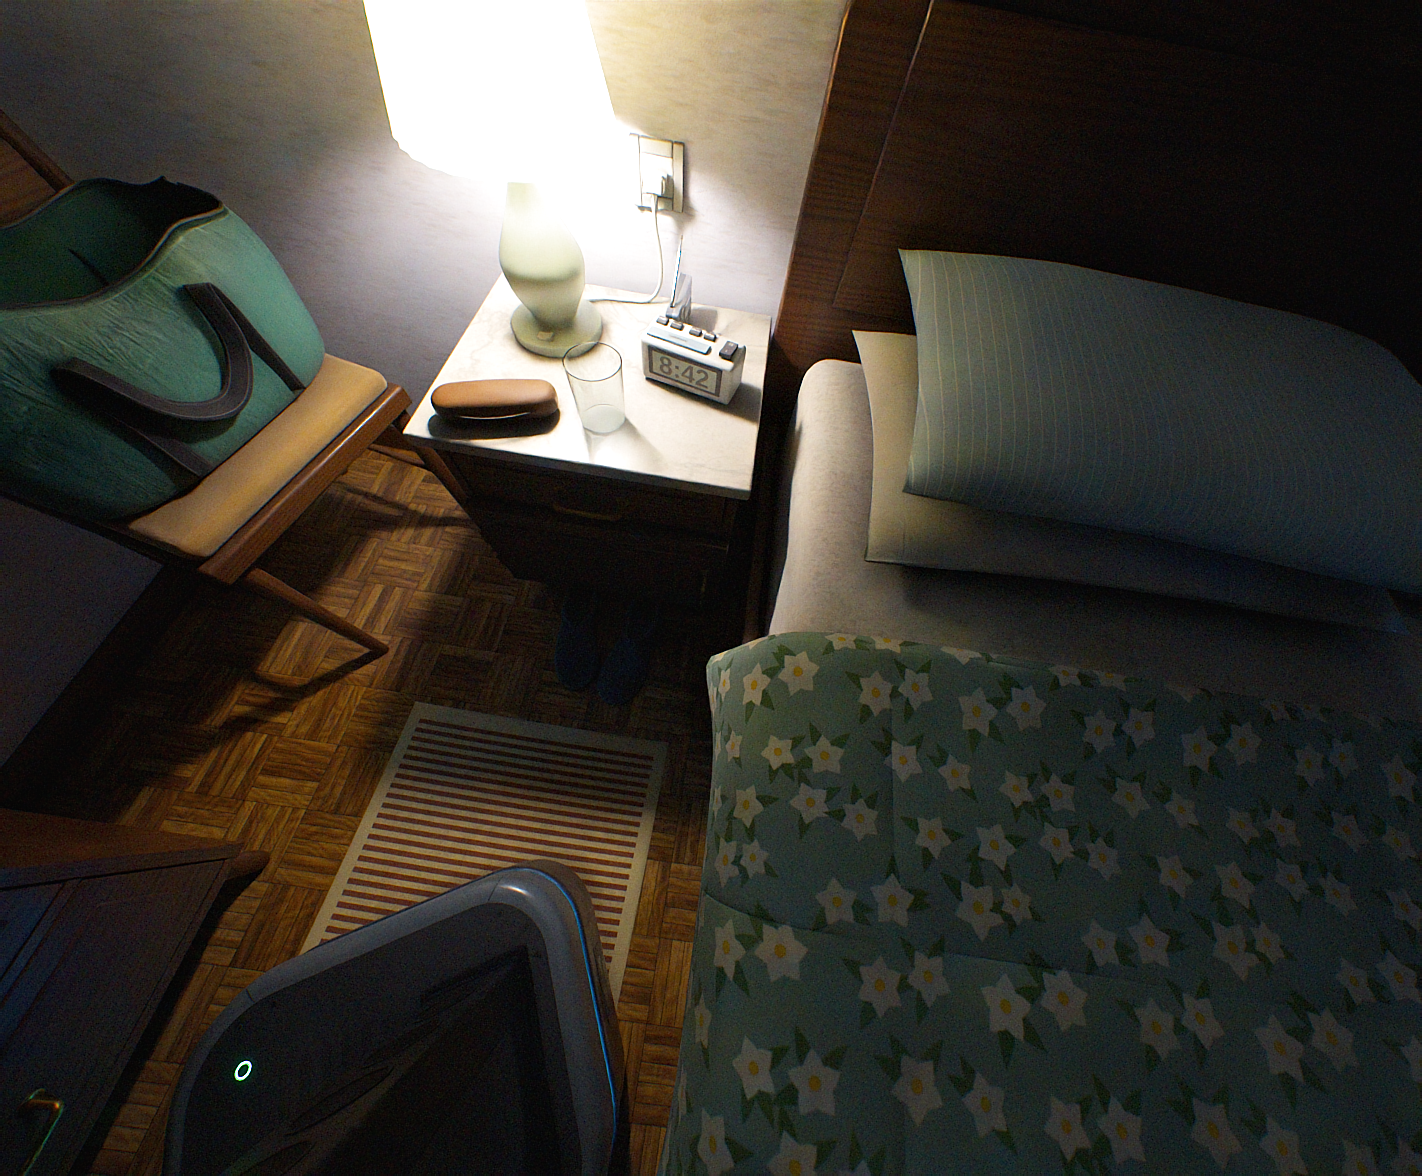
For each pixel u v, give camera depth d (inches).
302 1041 21.12
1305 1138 12.55
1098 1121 12.30
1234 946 14.48
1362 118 17.82
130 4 21.50
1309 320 20.88
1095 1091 12.57
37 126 26.57
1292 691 20.96
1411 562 16.39
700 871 34.16
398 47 15.01
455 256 30.11
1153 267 23.16
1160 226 21.64
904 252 23.28
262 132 25.36
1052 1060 12.79
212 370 23.27
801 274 25.98
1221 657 21.43
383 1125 12.03
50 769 32.59
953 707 16.84
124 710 35.36
